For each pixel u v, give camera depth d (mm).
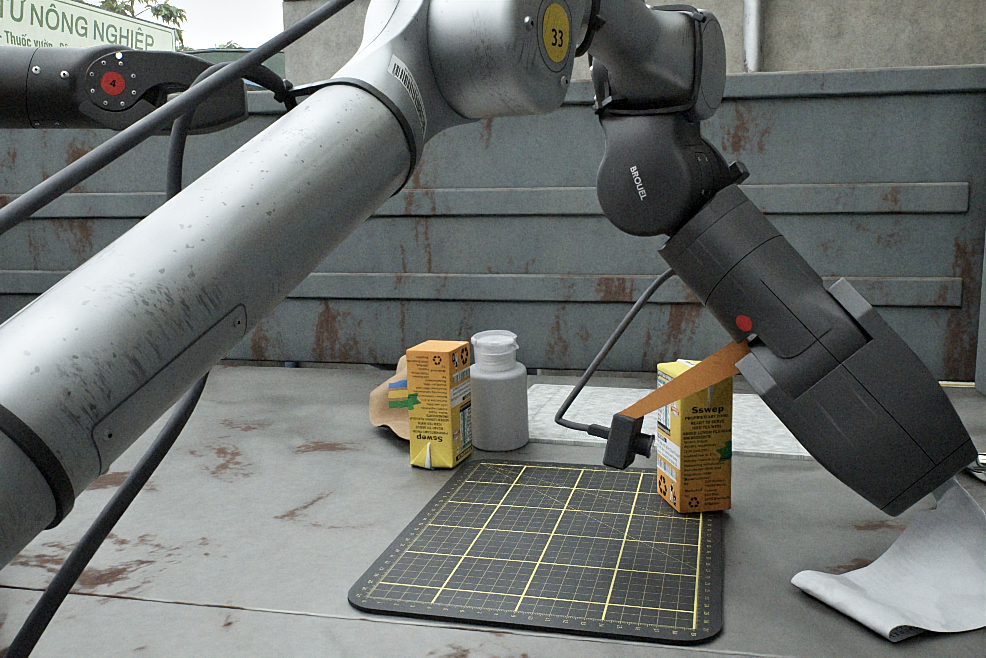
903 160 1075
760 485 752
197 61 747
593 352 1188
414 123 338
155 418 250
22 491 212
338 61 3932
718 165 607
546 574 579
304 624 525
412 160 334
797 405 545
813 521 672
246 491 755
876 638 500
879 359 530
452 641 503
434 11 375
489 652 491
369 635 511
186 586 577
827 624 516
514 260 1191
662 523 663
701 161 581
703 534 641
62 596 242
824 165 1094
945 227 1077
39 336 226
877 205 1084
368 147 312
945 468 529
